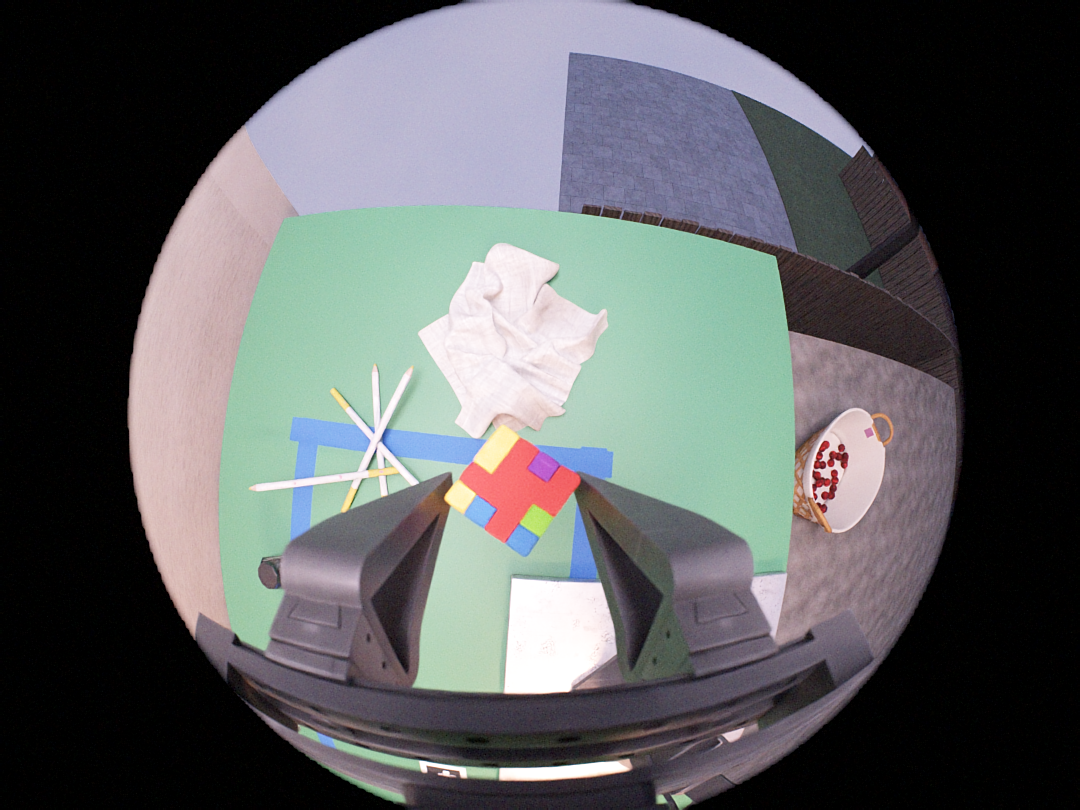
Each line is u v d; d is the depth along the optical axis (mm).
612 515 104
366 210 501
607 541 118
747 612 65
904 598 1234
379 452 437
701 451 468
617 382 476
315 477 398
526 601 409
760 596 422
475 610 420
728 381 486
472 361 449
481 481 123
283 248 484
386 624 90
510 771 359
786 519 460
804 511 1161
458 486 123
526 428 460
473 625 417
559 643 402
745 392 486
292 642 52
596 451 460
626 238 514
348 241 490
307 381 453
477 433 440
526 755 57
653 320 494
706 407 478
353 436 445
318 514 426
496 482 124
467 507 121
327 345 463
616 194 4801
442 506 127
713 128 5305
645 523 89
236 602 388
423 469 445
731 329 500
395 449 446
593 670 397
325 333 465
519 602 408
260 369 451
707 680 53
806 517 1176
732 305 507
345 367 459
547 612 408
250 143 477
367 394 455
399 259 489
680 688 52
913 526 1310
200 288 514
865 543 1281
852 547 1275
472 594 423
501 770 359
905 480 1348
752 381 489
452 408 459
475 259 494
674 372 483
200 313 534
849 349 1432
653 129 5143
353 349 464
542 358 453
